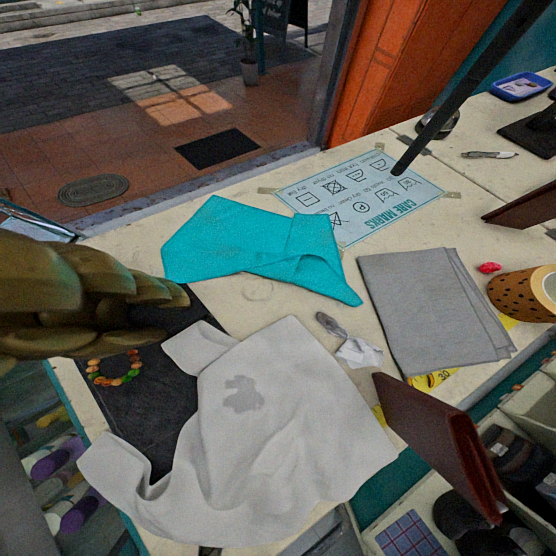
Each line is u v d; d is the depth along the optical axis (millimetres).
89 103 1728
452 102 236
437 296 272
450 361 241
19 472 176
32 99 1715
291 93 1907
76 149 1530
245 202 321
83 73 1878
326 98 1288
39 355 112
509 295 254
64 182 1412
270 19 1900
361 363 222
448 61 1101
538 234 323
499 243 314
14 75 1823
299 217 305
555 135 405
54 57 1951
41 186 1391
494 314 269
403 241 307
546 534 590
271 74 2008
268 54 2141
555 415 913
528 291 235
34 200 1347
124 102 1753
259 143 1641
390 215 323
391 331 247
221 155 1567
